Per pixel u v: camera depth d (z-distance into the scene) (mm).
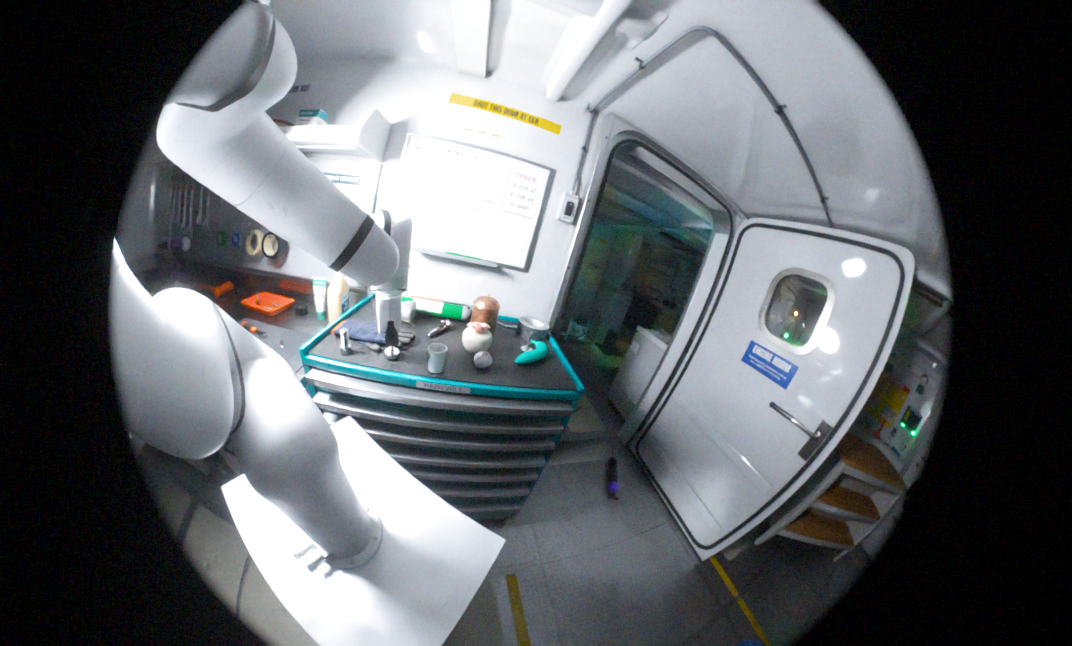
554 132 716
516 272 900
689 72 343
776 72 185
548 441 630
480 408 503
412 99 561
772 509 526
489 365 606
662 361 1478
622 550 822
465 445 545
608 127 699
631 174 1166
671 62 338
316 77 400
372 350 497
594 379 2573
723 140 542
